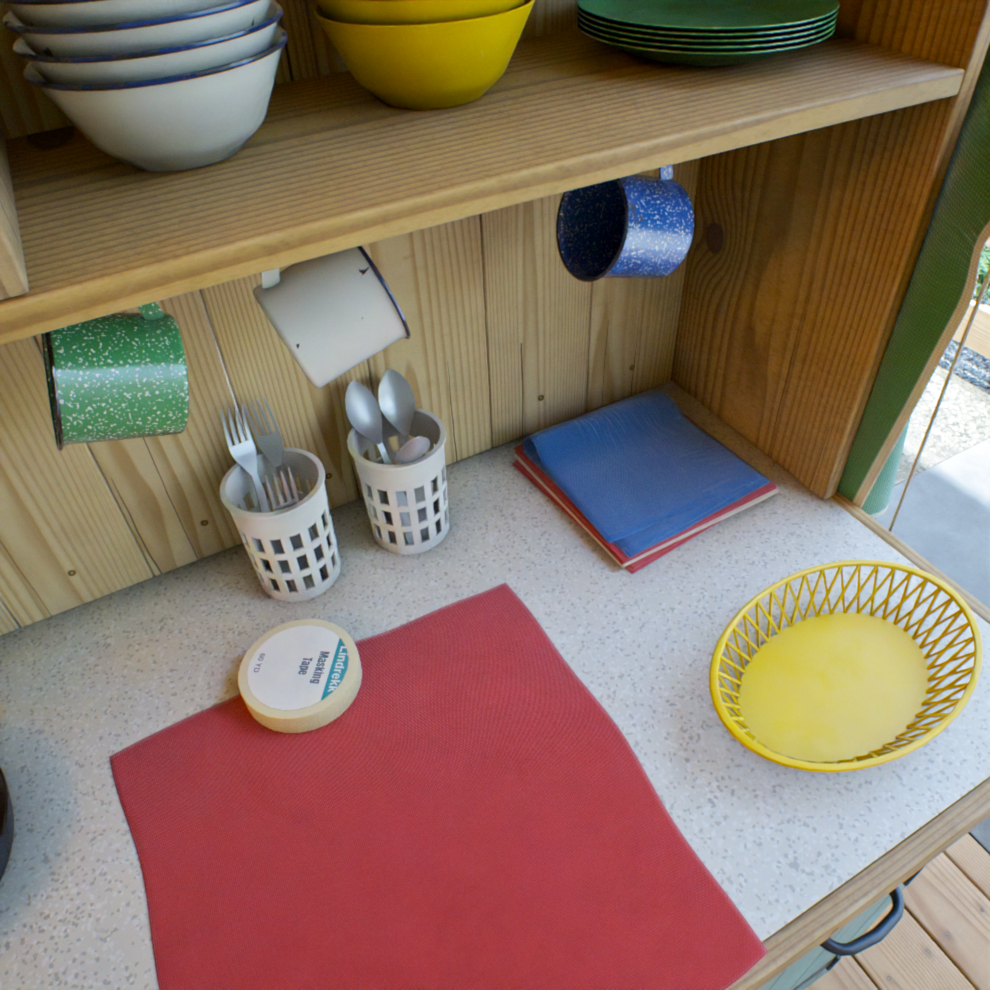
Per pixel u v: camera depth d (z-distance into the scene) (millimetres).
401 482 760
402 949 551
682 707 687
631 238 606
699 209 879
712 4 638
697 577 796
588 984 529
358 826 619
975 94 603
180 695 717
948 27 563
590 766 649
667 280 933
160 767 663
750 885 573
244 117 448
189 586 815
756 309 856
